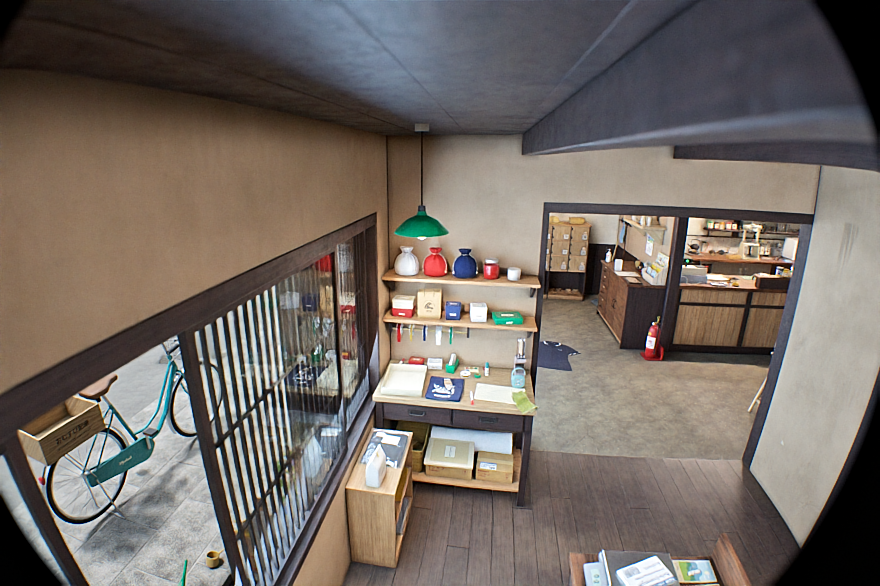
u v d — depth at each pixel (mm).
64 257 642
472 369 3007
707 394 4000
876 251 1827
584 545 2397
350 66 718
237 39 527
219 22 453
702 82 354
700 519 2502
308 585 1700
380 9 431
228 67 689
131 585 2009
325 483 1987
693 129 380
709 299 4757
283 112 1381
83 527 2352
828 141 1177
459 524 2599
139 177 800
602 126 714
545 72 747
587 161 2592
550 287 7256
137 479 2861
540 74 767
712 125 341
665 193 2555
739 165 2429
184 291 953
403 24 483
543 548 2395
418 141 2739
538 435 3491
